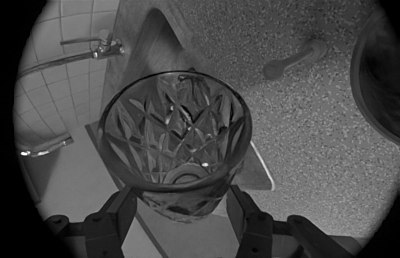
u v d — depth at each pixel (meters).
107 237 0.058
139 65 0.531
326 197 0.223
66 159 1.035
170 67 0.647
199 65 0.291
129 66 0.506
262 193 0.310
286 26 0.180
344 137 0.182
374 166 0.168
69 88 0.621
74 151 1.077
